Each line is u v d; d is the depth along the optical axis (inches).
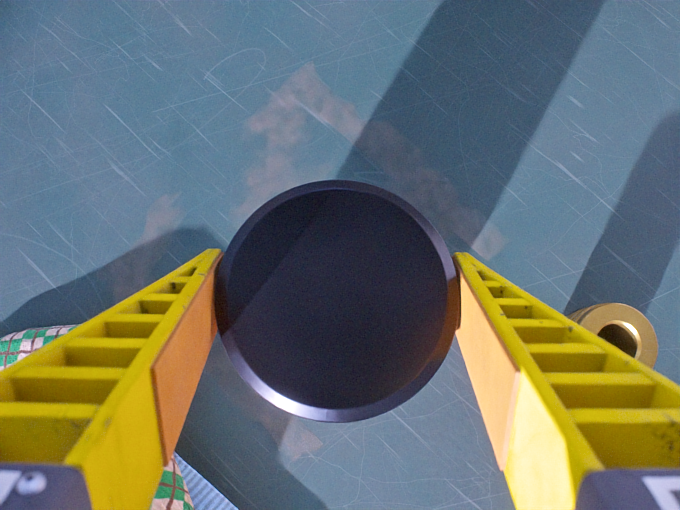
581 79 9.80
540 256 9.18
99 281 9.05
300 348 5.75
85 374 3.89
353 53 9.87
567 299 9.04
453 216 9.30
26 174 9.40
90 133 9.55
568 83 9.78
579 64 9.86
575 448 3.21
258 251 5.95
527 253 9.19
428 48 9.90
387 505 8.42
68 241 9.18
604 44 9.94
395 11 10.04
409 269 5.92
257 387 5.74
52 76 9.75
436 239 6.04
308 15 10.01
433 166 9.47
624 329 8.14
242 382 8.76
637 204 9.36
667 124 9.65
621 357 4.24
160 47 9.87
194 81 9.75
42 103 9.65
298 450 8.57
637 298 9.05
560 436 3.37
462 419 8.67
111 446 3.38
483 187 9.40
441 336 5.79
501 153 9.52
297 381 5.69
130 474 3.69
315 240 5.97
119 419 3.50
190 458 8.53
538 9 10.07
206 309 5.66
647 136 9.60
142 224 9.24
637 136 9.60
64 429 3.46
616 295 9.06
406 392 5.73
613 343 8.67
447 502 8.43
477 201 9.35
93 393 3.90
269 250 5.95
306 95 9.71
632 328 7.97
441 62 9.84
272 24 9.97
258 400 8.71
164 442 4.32
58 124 9.58
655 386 3.93
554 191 9.40
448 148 9.53
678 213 9.34
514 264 9.15
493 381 4.69
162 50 9.86
